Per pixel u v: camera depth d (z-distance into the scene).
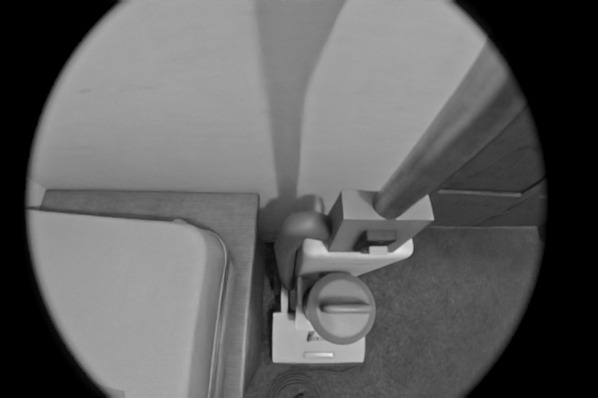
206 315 0.281
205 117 0.302
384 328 0.788
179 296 0.263
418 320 0.793
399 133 0.316
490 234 0.908
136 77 0.238
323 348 0.703
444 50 0.196
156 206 0.495
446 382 0.702
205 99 0.272
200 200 0.498
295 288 0.708
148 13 0.173
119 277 0.272
